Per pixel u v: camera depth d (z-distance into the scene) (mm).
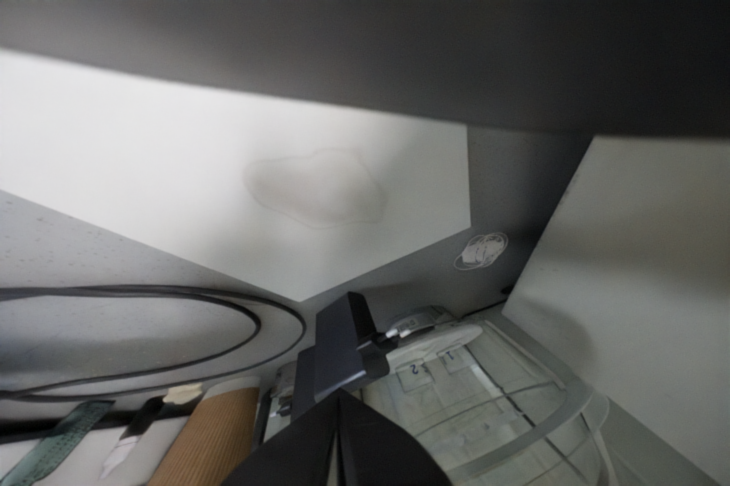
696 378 112
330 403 64
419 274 186
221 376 206
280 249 100
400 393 317
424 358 244
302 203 85
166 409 237
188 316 125
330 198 87
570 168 139
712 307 86
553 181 144
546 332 232
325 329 145
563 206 115
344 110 65
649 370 137
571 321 178
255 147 64
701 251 77
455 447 244
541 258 159
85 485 151
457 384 300
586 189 99
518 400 261
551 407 245
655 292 101
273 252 100
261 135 63
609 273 117
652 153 72
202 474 157
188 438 178
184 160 61
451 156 91
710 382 107
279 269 111
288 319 170
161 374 170
